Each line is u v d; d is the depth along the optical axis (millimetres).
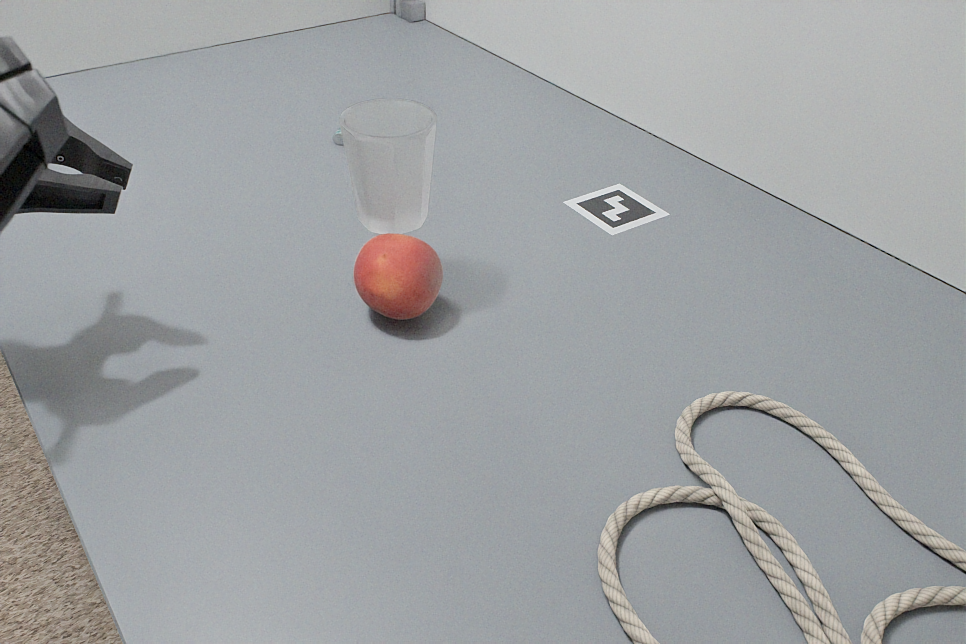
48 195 563
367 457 582
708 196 890
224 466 572
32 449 1547
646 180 915
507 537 530
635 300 737
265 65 1159
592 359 671
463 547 523
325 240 804
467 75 1146
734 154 918
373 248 673
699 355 678
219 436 595
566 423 613
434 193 882
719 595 500
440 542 526
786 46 821
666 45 944
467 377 651
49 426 599
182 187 880
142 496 550
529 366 663
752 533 520
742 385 650
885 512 547
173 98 1063
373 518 540
